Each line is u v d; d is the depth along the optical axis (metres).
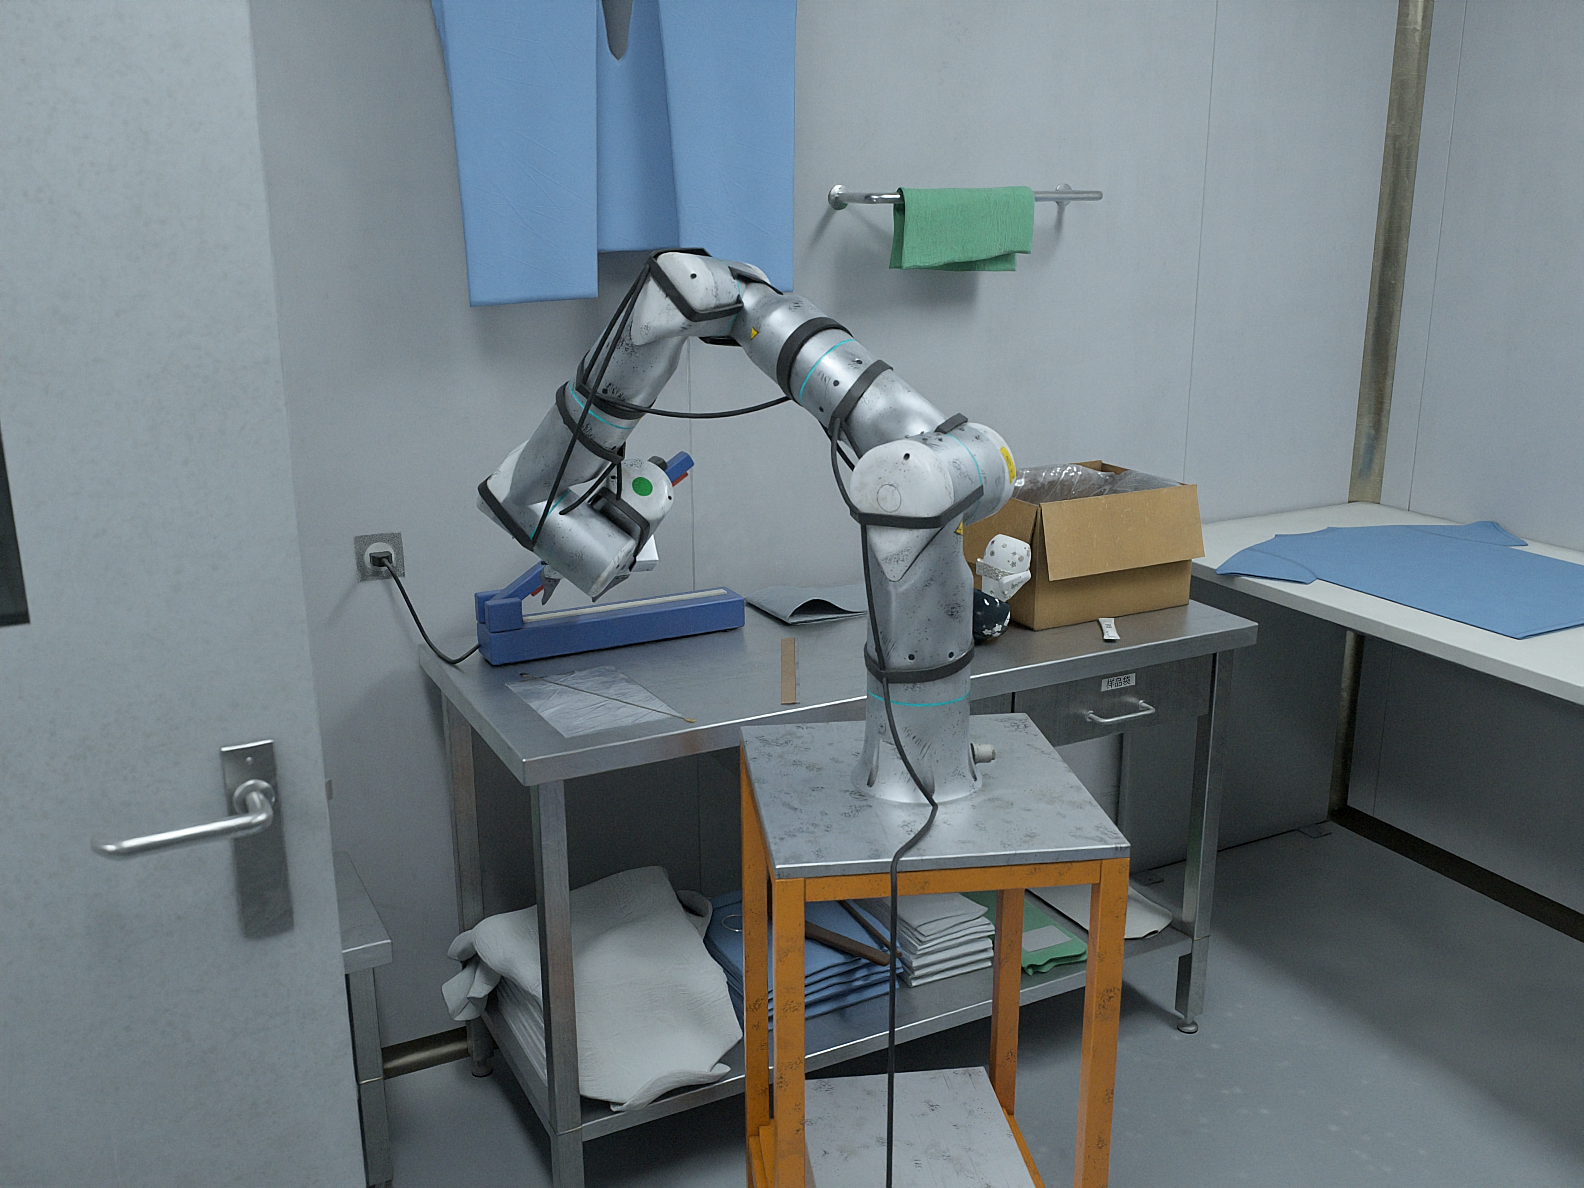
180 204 1.128
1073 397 2.965
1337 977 2.897
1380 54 3.119
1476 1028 2.720
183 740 1.226
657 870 2.425
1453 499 3.209
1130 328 2.989
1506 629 2.431
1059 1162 2.358
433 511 2.414
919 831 1.628
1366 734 3.514
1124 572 2.506
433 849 2.562
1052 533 2.397
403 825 2.525
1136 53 2.832
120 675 1.189
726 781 2.807
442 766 2.532
